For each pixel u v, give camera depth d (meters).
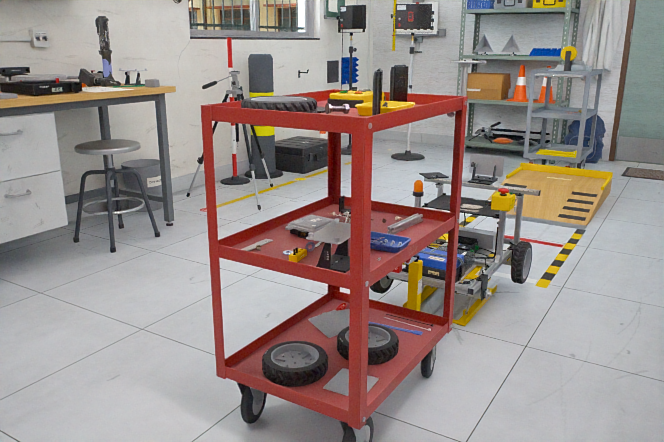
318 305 1.905
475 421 1.617
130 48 3.578
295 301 2.361
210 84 3.705
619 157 5.156
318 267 1.272
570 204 3.593
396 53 6.000
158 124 3.158
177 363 1.902
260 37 4.587
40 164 2.578
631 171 4.742
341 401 1.412
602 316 2.241
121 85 3.170
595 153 5.050
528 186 3.898
